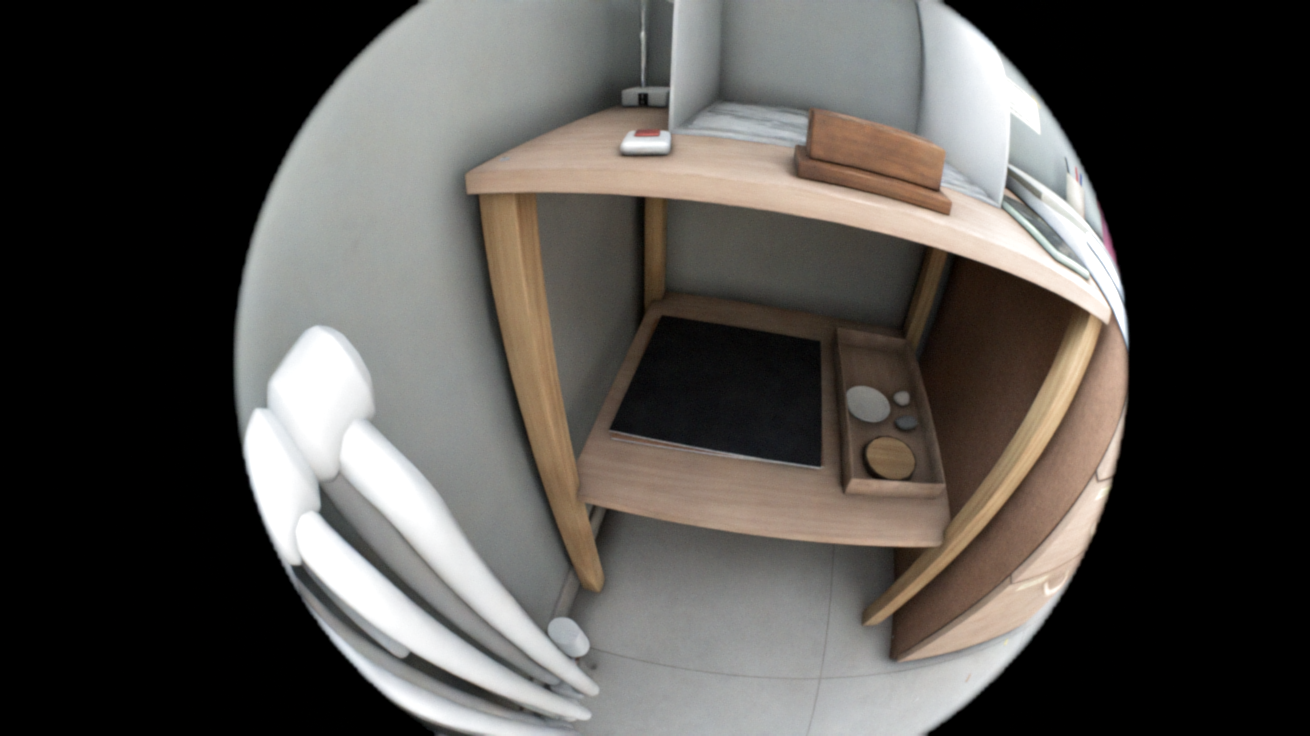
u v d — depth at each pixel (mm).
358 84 133
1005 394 500
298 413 90
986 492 408
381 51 131
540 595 575
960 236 232
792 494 559
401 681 93
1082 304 218
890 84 503
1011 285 502
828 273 851
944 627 469
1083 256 277
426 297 286
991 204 314
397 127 197
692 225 849
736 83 569
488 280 370
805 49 505
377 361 240
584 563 652
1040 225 279
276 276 129
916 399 688
